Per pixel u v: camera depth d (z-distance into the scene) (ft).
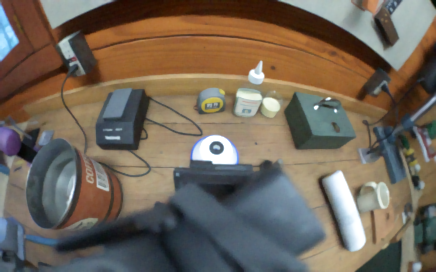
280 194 0.218
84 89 1.158
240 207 0.242
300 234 0.193
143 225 0.177
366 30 0.554
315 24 0.756
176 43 0.991
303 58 1.079
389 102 1.343
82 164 0.584
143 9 0.691
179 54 1.088
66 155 0.716
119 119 1.028
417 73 0.618
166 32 0.893
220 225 0.217
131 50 0.978
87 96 1.252
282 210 0.213
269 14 0.765
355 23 0.551
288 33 0.884
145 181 1.040
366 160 1.188
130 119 1.033
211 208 0.240
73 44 0.642
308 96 1.194
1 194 0.680
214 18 0.821
